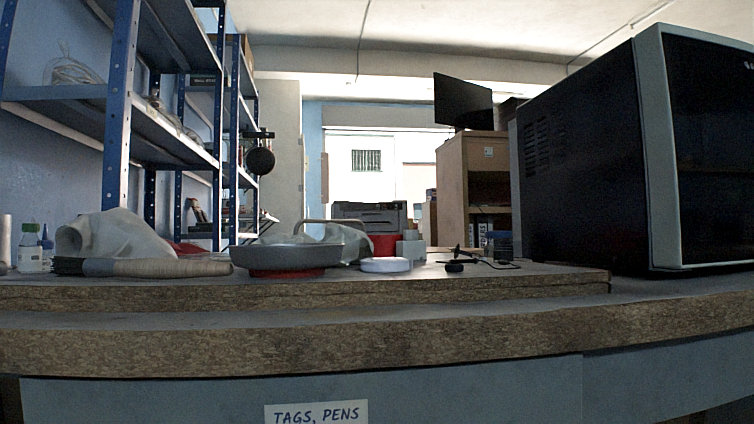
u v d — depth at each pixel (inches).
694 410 13.17
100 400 9.67
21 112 32.07
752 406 32.62
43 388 9.44
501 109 88.99
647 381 12.90
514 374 11.42
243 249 13.76
